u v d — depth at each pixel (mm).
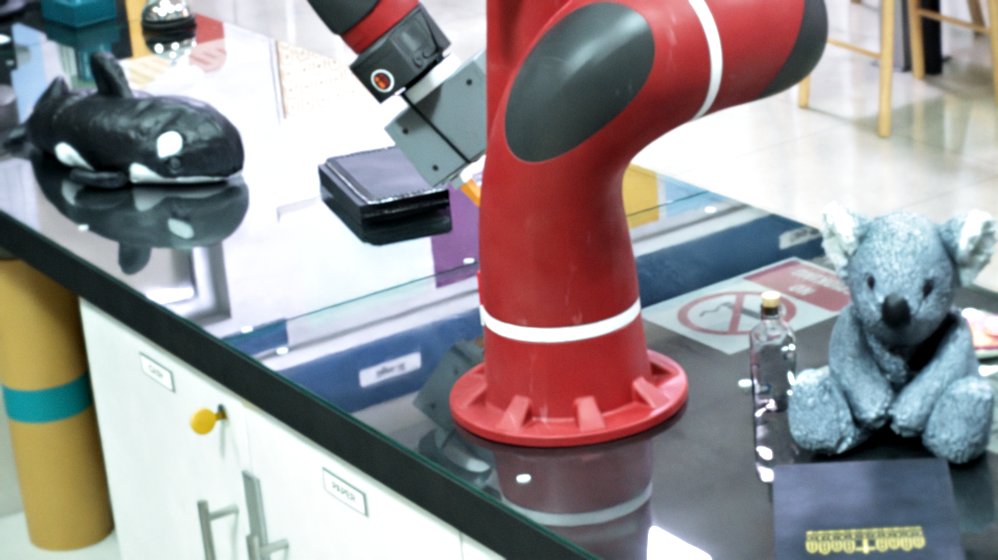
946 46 6877
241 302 2431
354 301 2406
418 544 2109
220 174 2770
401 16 2332
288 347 2303
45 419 3257
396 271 2478
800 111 6384
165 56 3407
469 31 7484
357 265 2506
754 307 2296
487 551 2002
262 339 2329
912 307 1897
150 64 3372
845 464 1845
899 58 6672
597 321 2015
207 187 2806
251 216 2690
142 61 3393
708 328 2255
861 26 7159
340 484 2207
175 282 2505
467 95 2345
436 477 1996
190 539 2577
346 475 2197
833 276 2355
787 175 5885
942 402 1903
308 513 2292
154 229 2676
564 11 1934
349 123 3005
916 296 1900
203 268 2538
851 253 1934
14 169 2947
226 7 8089
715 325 2261
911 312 1899
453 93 2350
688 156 6094
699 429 2043
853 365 1962
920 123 6198
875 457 1959
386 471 2073
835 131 6192
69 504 3305
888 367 1959
